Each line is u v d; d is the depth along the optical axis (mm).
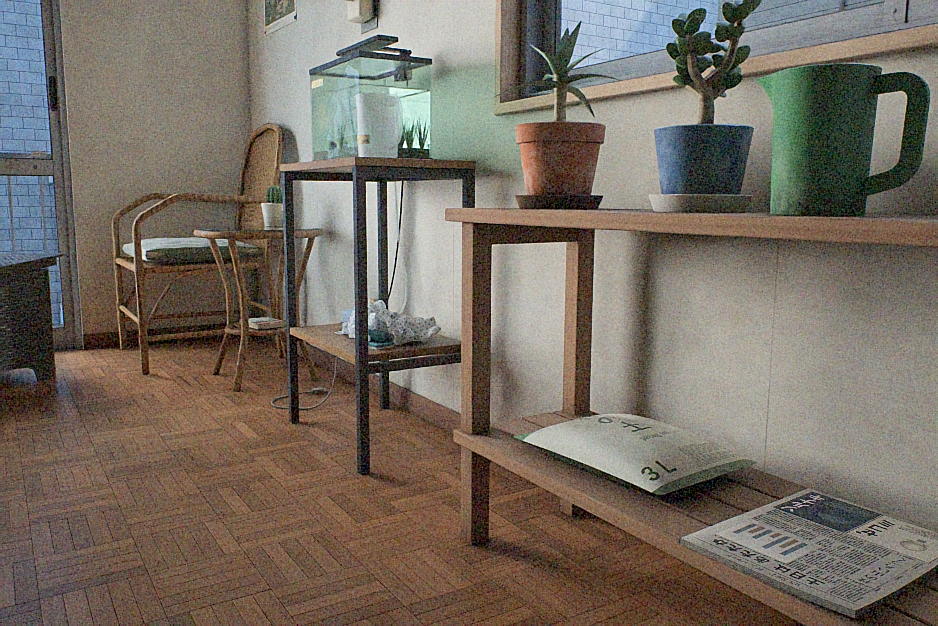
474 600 1139
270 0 2899
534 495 1544
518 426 1336
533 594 1158
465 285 1272
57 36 2831
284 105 2856
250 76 3185
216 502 1500
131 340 3075
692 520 948
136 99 2982
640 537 942
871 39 948
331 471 1673
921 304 944
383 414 2116
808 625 750
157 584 1181
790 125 789
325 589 1169
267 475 1647
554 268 1555
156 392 2341
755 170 1133
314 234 2405
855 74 754
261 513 1449
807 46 1097
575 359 1394
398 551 1296
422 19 1937
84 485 1584
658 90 1279
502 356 1739
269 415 2100
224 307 3264
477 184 1775
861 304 1009
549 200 1199
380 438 1904
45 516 1430
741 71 1112
